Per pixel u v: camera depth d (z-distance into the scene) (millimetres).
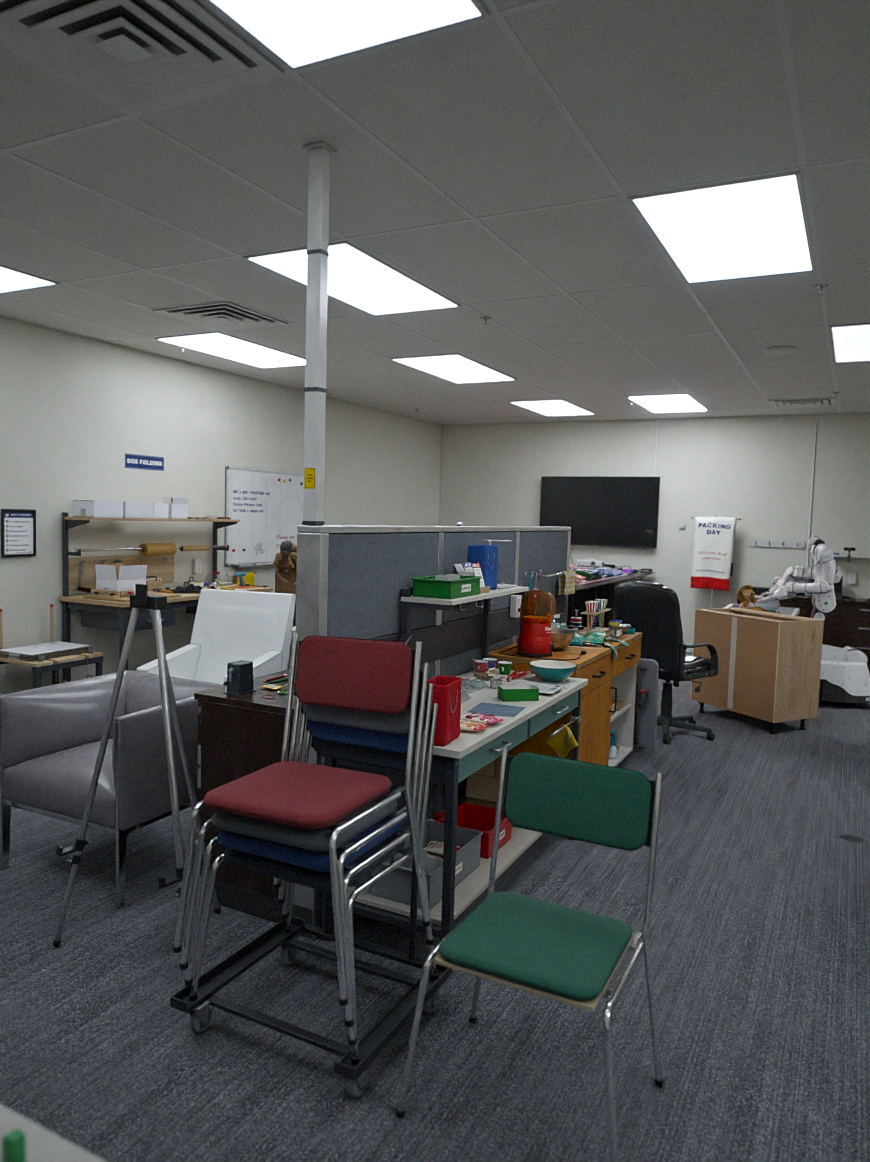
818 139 2569
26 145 2762
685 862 3629
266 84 2329
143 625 5677
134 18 2030
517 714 3084
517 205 3178
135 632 6421
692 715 6408
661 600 5428
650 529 9614
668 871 3530
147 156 2828
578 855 3673
